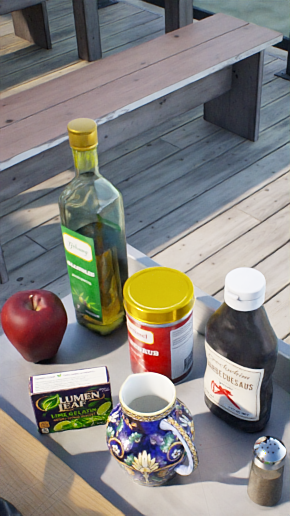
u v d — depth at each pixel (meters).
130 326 0.804
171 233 2.538
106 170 2.860
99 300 0.868
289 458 0.773
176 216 2.616
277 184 2.776
